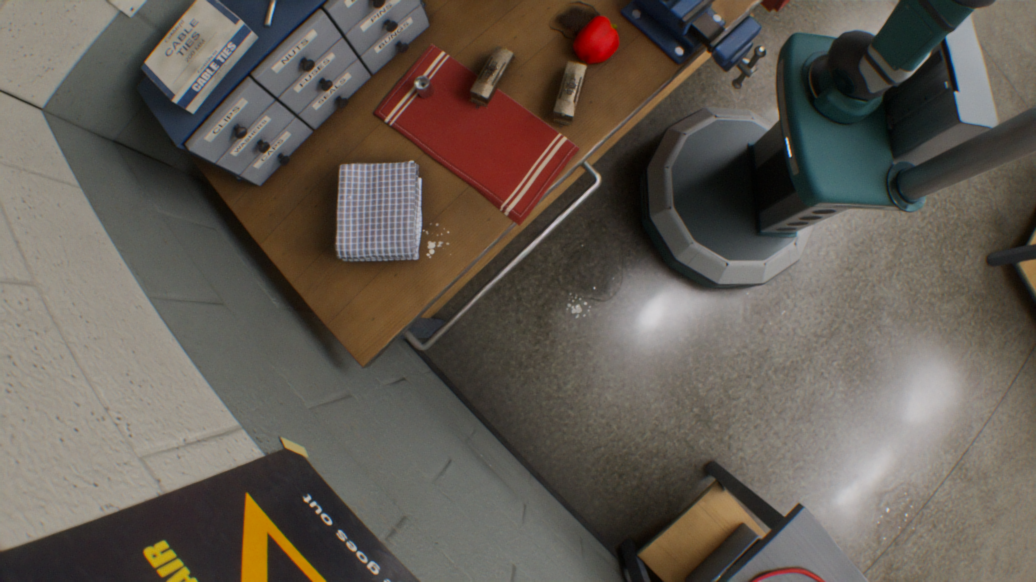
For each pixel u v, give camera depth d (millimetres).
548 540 1433
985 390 1881
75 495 373
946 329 1910
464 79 1154
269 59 885
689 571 1750
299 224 1165
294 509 654
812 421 1938
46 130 739
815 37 932
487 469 1529
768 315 1969
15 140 626
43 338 465
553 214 2036
